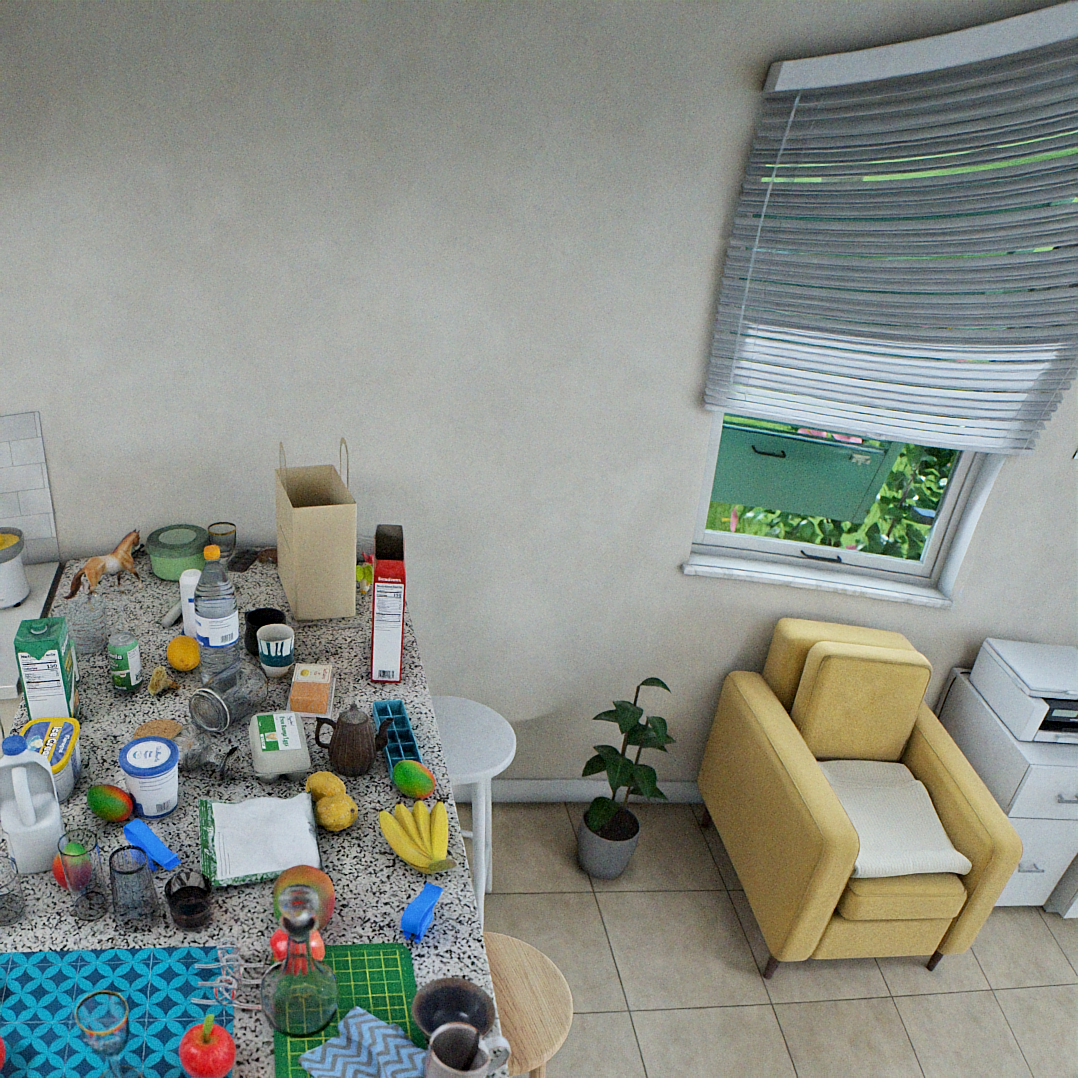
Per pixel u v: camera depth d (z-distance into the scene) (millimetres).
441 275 1968
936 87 1622
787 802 2394
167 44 1571
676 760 3086
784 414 2116
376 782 1874
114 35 1558
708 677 2835
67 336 2092
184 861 1752
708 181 1733
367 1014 1486
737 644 2736
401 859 1734
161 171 1770
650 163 1715
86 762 1955
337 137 1712
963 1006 2570
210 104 1657
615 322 2021
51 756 1824
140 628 2295
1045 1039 2457
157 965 1596
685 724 2976
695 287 1921
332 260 1951
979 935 2758
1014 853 2203
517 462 2355
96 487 2426
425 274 1969
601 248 1875
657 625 2710
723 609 2648
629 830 2894
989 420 2155
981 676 2564
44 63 1589
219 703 1920
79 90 1628
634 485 2376
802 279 1847
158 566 2422
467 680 2890
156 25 1548
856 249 1789
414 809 1745
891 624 2612
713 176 1725
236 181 1794
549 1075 2523
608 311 2001
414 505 2468
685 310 1971
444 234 1884
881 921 2439
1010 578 2428
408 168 1762
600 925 2857
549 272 1938
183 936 1636
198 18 1541
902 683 2402
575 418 2243
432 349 2126
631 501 2414
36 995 1566
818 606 2601
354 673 2125
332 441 2334
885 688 2425
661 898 2920
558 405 2219
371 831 1784
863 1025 2557
